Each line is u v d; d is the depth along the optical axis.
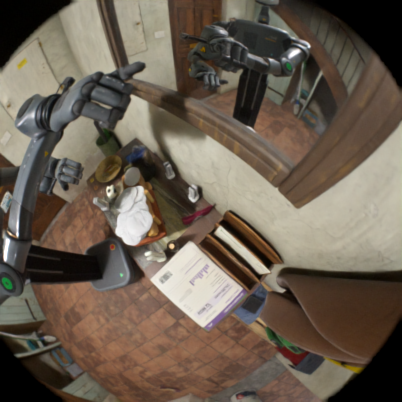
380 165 0.058
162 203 0.594
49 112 0.109
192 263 0.510
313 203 0.188
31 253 0.391
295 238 0.289
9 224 0.121
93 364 0.715
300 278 0.288
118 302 1.109
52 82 0.456
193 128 0.311
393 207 0.052
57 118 0.110
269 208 0.305
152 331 1.011
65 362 0.556
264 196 0.291
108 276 0.978
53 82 0.464
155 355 0.896
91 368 0.671
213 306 0.450
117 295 1.136
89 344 0.854
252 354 0.867
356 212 0.117
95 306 1.070
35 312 0.746
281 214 0.281
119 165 0.662
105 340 0.917
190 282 0.487
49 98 0.099
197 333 1.009
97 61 0.326
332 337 0.082
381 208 0.073
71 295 1.083
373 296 0.062
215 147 0.305
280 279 0.373
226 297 0.461
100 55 0.276
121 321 1.033
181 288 0.479
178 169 0.597
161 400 0.551
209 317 0.434
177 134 0.388
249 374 0.742
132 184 0.444
